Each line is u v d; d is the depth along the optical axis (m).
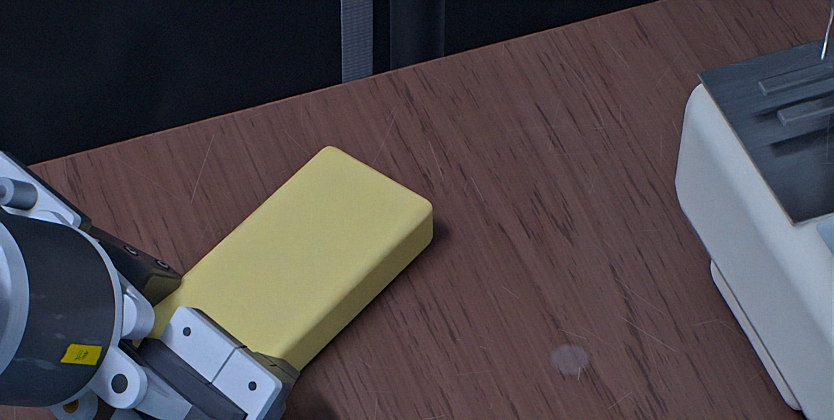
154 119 1.103
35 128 1.076
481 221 0.801
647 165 0.817
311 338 0.751
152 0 1.032
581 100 0.838
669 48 0.854
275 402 0.654
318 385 0.757
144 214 0.805
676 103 0.836
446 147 0.824
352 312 0.767
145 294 0.742
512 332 0.770
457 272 0.787
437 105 0.837
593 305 0.777
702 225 0.739
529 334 0.770
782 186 0.689
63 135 1.087
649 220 0.801
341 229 0.770
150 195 0.811
